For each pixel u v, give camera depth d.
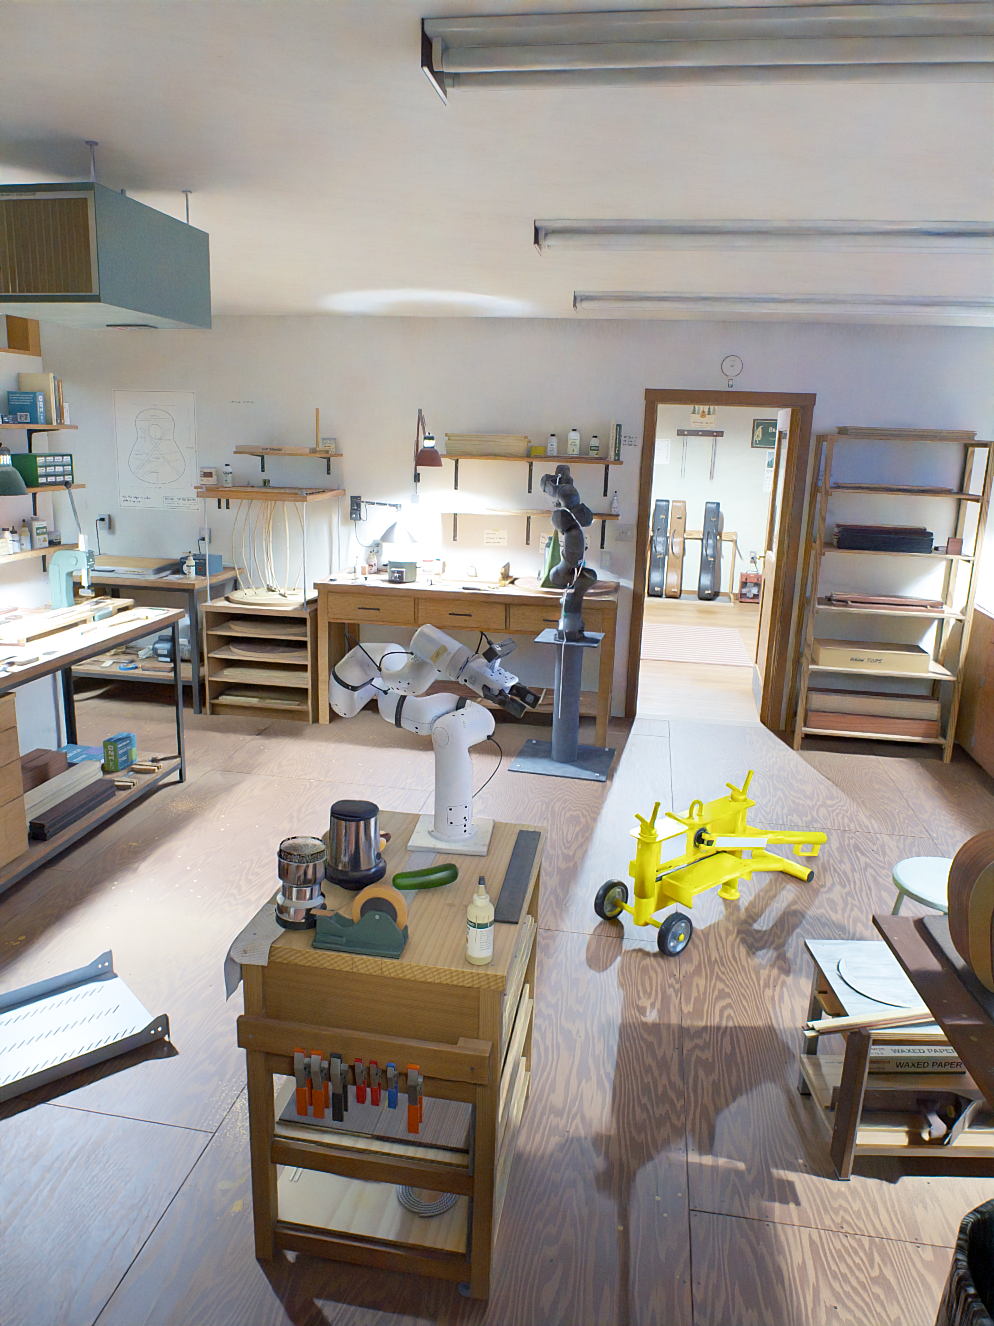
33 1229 2.065
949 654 5.643
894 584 5.607
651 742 5.593
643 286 4.306
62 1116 2.414
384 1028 1.839
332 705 2.347
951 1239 2.118
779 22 1.487
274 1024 1.801
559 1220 2.149
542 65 1.583
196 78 1.869
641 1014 2.942
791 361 5.423
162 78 1.872
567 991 3.054
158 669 5.895
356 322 5.802
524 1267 2.021
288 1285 1.956
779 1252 2.076
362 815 1.986
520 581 5.611
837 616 5.707
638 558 5.819
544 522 5.885
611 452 5.536
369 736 5.534
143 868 3.796
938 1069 2.479
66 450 6.331
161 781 4.727
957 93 1.804
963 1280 1.382
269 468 6.113
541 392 5.707
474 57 1.590
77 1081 2.547
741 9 1.482
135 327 2.876
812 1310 1.934
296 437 6.035
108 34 1.660
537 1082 2.615
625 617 5.934
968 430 5.019
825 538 5.615
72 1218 2.100
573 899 3.665
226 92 1.946
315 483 6.083
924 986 1.725
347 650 6.309
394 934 1.800
